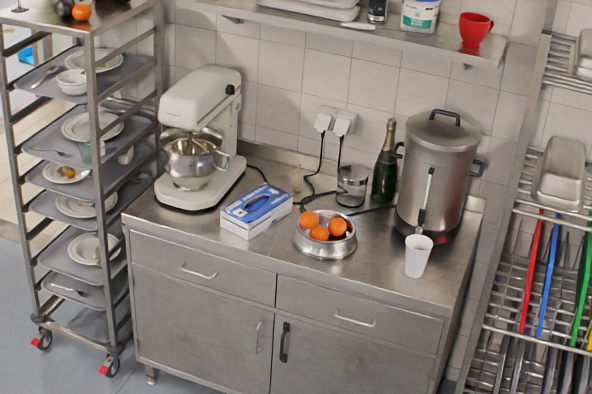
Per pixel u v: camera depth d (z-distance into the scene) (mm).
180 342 2853
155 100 2962
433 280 2415
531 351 3012
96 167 2591
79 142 2827
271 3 2528
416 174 2454
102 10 2515
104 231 2735
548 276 2276
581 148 2363
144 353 2968
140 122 2995
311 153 2953
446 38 2380
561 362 2769
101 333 3343
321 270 2426
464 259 2522
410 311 2387
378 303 2415
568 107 2488
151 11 2912
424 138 2374
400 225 2582
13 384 3017
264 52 2819
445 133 2382
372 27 2365
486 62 2259
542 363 3020
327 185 2875
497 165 2689
